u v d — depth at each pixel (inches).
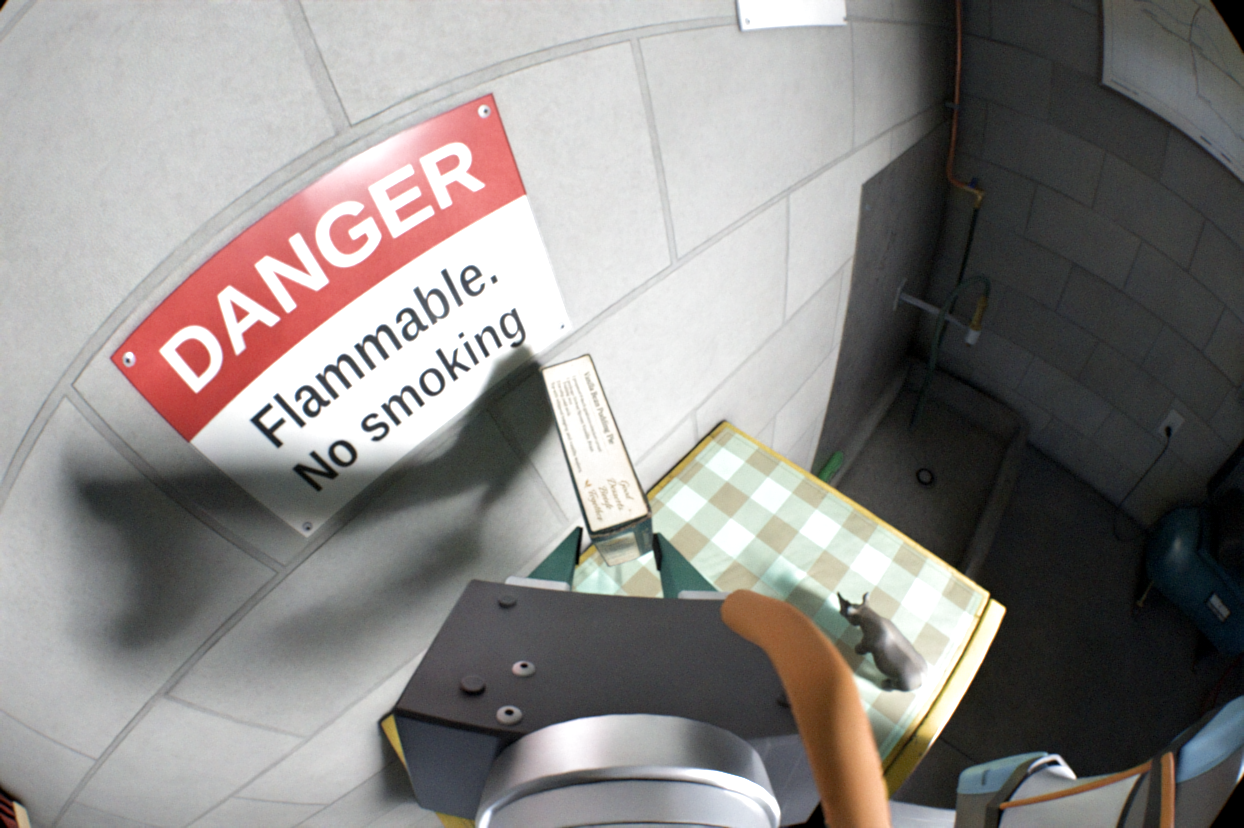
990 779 7.04
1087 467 42.86
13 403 3.06
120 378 5.27
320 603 11.42
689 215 14.39
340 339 8.62
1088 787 2.84
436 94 7.40
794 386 29.65
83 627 5.16
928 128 28.46
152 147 4.00
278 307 7.31
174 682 7.96
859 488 55.02
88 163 3.04
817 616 15.92
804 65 14.17
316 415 8.97
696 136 12.71
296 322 7.73
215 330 6.50
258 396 7.75
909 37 19.19
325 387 8.85
